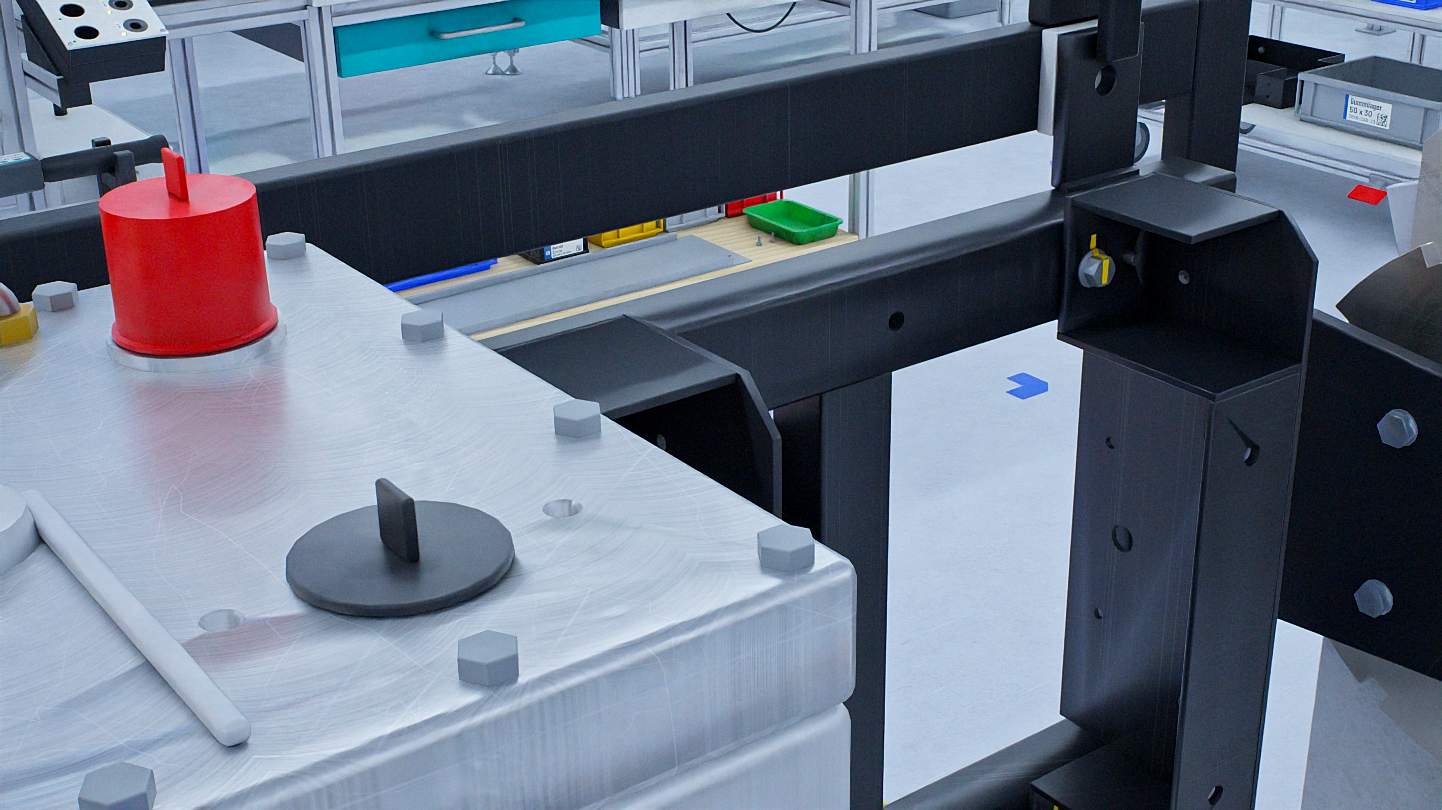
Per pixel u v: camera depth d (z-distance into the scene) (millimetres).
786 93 962
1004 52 1047
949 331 1001
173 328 491
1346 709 1349
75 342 514
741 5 3538
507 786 352
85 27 2393
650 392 779
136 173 2507
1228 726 1077
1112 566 1166
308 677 353
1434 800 1305
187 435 456
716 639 373
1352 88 4461
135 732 337
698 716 377
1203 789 1083
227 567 393
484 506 418
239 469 437
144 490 428
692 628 370
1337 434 1196
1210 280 1044
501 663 349
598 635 366
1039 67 1068
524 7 3259
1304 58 5043
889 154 1019
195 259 485
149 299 488
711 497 420
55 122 2728
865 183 3819
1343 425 1190
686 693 373
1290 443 1024
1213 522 1003
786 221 3940
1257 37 5151
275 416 465
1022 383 3738
